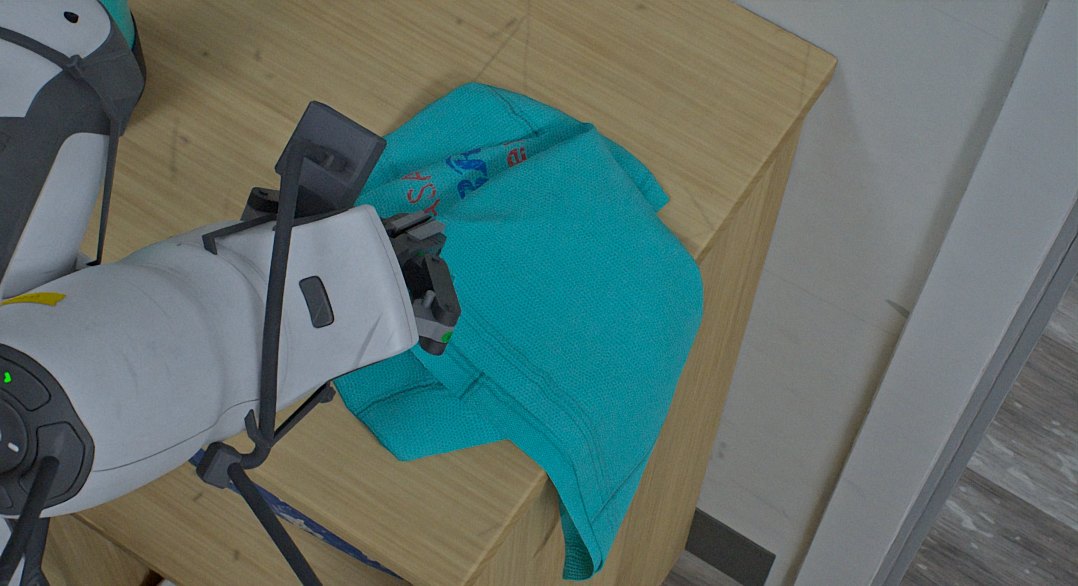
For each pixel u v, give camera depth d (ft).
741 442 5.356
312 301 2.627
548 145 3.553
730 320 4.528
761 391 5.059
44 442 2.275
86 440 2.286
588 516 3.498
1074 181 3.619
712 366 4.653
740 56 3.781
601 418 3.406
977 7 3.468
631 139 3.676
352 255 2.616
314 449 3.338
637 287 3.434
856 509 5.174
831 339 4.651
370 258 2.617
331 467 3.323
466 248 3.346
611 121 3.694
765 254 4.478
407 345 2.642
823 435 5.048
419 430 3.325
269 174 3.603
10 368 2.258
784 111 3.722
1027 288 3.973
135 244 3.519
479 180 3.483
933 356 4.369
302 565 2.548
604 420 3.413
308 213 2.784
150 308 2.420
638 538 5.073
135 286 2.443
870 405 4.713
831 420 4.961
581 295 3.406
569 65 3.753
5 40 2.313
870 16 3.657
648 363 3.461
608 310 3.422
